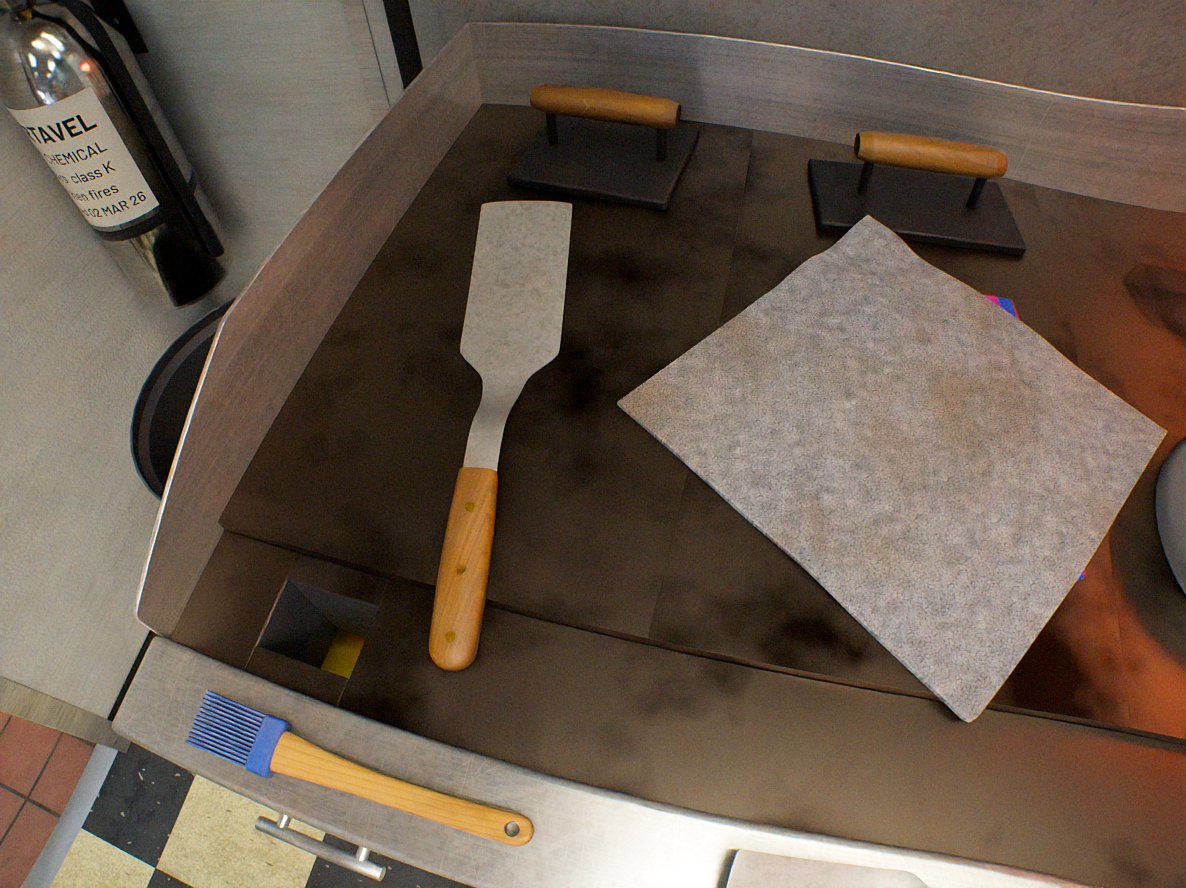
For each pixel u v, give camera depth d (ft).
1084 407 1.488
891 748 1.170
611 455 1.541
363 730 1.230
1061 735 1.132
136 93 2.472
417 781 1.172
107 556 3.768
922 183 1.969
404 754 1.201
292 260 1.607
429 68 2.005
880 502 1.389
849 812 1.115
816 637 1.274
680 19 2.080
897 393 1.539
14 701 3.167
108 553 3.774
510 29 2.161
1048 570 1.260
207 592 1.464
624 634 1.324
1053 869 1.008
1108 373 1.556
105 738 3.866
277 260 1.551
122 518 3.856
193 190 3.046
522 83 2.335
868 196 1.939
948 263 1.812
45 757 4.051
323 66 2.619
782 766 1.178
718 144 2.185
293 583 1.495
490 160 2.217
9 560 3.067
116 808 3.851
